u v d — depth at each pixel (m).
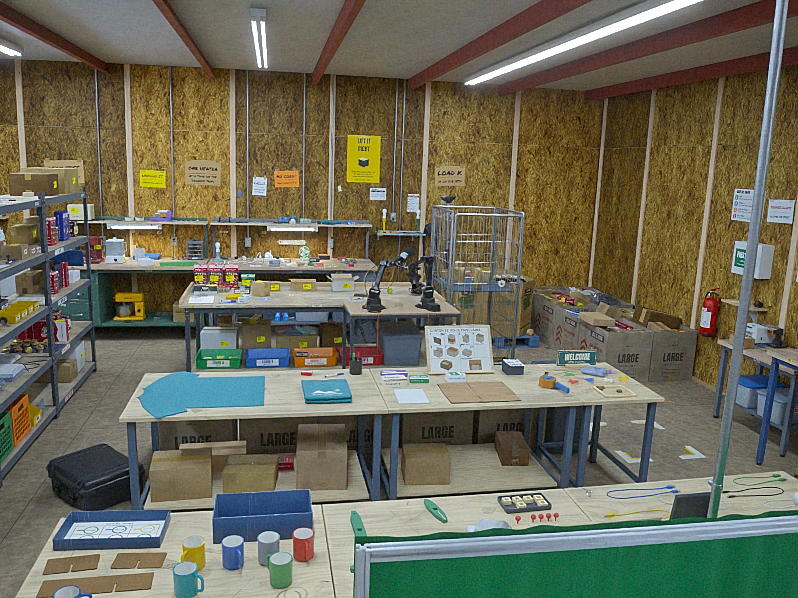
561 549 0.972
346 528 2.447
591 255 9.035
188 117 7.778
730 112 6.243
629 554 1.037
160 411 3.493
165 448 4.257
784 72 5.547
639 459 4.871
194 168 7.904
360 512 2.565
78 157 7.631
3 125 7.404
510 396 3.925
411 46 5.921
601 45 5.490
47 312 5.008
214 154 7.920
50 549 2.223
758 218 1.089
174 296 8.167
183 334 7.886
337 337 6.516
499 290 6.298
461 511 2.600
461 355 4.375
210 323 7.576
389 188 8.411
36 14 4.930
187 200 7.967
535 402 3.858
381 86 8.136
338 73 7.891
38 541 3.533
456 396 3.894
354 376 4.215
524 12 4.386
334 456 3.841
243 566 2.187
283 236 8.277
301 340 6.435
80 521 2.400
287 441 4.408
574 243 9.053
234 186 8.022
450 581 0.995
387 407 3.706
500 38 4.858
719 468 1.181
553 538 0.971
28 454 4.565
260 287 6.057
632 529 1.001
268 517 2.326
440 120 8.361
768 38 4.849
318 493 3.839
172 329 8.096
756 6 3.868
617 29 4.379
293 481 3.972
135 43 6.158
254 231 8.196
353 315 5.372
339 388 3.871
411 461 3.947
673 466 4.769
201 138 7.855
